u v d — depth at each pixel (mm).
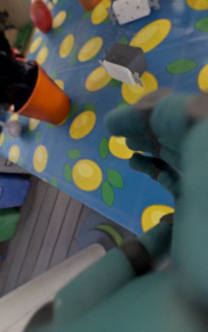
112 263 62
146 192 196
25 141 418
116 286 54
